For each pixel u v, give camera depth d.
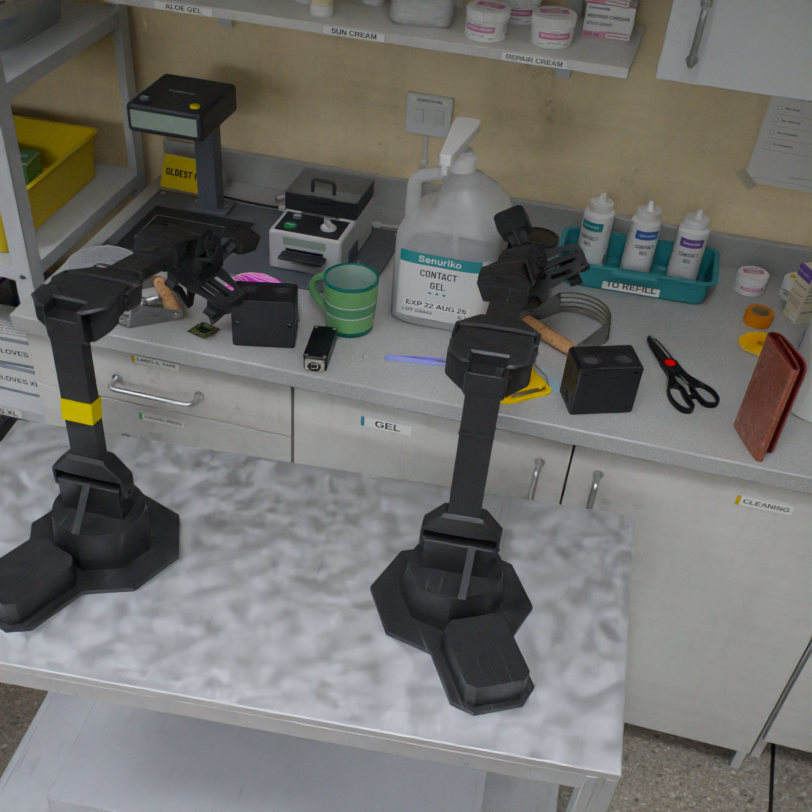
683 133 1.976
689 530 1.811
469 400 1.292
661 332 1.923
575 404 1.710
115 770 1.896
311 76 2.097
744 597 1.880
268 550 1.597
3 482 1.679
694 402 1.770
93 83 2.236
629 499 1.801
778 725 2.146
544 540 1.641
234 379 1.860
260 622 1.491
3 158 1.817
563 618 1.525
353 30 1.771
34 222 2.066
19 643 1.443
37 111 2.319
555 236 1.884
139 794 1.863
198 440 1.987
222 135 2.236
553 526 1.666
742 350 1.893
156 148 2.300
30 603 1.453
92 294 1.329
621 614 1.536
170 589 1.529
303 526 1.638
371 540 1.623
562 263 1.678
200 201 2.153
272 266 2.013
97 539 1.498
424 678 1.433
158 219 2.126
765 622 1.907
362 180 2.053
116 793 1.862
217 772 1.903
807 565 1.792
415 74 2.038
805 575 1.808
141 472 1.713
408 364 1.811
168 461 1.736
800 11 1.547
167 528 1.609
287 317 1.783
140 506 1.542
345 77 2.079
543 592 1.560
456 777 1.920
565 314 1.952
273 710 1.382
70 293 1.328
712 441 1.695
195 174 2.220
